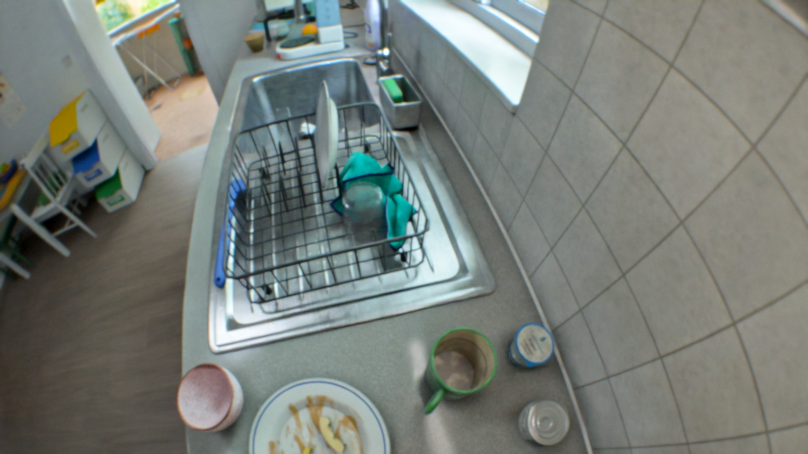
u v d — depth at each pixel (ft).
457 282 1.665
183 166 6.330
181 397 1.188
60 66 2.804
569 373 1.425
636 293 0.909
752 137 0.350
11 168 3.356
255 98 2.811
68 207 5.910
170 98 8.138
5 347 4.167
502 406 1.407
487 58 1.519
